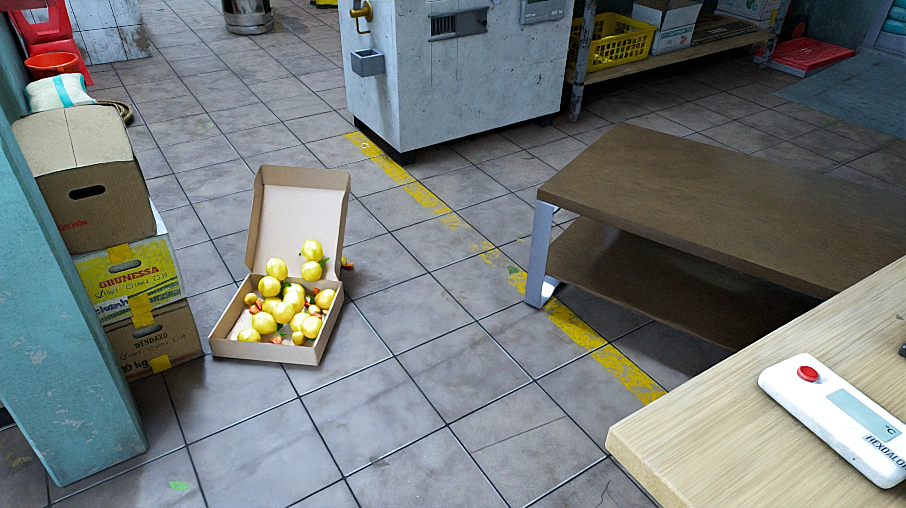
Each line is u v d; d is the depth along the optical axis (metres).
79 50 3.651
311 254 1.931
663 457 0.422
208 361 1.785
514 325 1.935
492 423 1.625
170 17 4.580
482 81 2.751
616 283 1.854
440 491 1.461
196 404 1.657
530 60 2.841
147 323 1.647
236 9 4.174
